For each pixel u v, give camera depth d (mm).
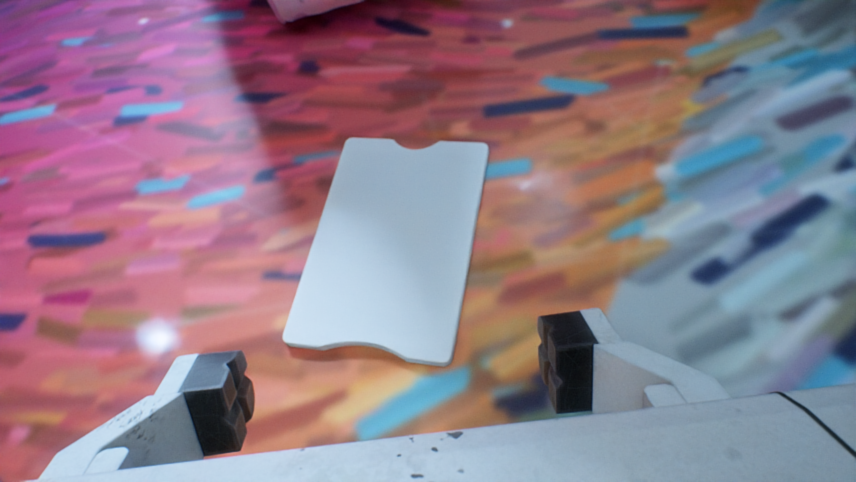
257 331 209
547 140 230
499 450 86
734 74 231
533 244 208
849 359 172
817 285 184
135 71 295
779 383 172
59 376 214
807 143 210
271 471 86
